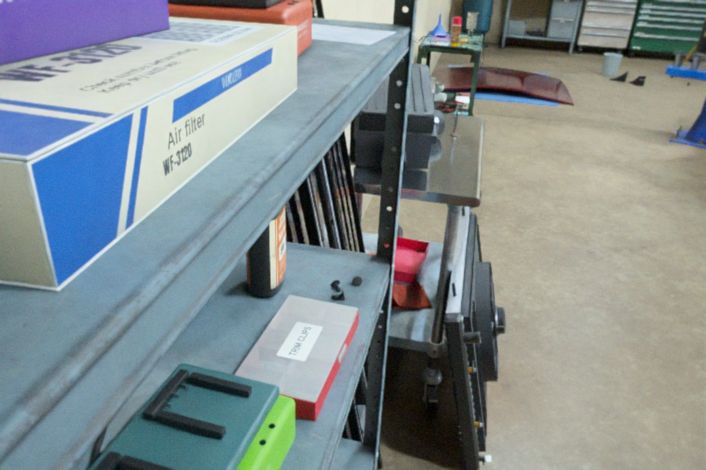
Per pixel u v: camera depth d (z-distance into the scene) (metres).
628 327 2.701
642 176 4.514
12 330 0.190
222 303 0.939
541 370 2.400
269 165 0.335
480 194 1.748
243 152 0.352
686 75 5.057
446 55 8.886
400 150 0.974
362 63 0.616
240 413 0.613
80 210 0.218
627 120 5.975
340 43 0.723
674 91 7.318
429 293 2.334
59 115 0.228
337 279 1.020
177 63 0.325
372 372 1.241
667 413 2.210
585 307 2.835
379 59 0.646
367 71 0.585
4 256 0.208
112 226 0.241
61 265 0.211
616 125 5.787
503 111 6.074
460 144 2.144
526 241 3.437
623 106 6.500
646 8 8.975
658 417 2.188
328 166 1.480
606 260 3.272
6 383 0.168
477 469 1.890
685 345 2.597
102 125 0.226
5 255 0.207
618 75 8.083
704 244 3.507
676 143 5.333
